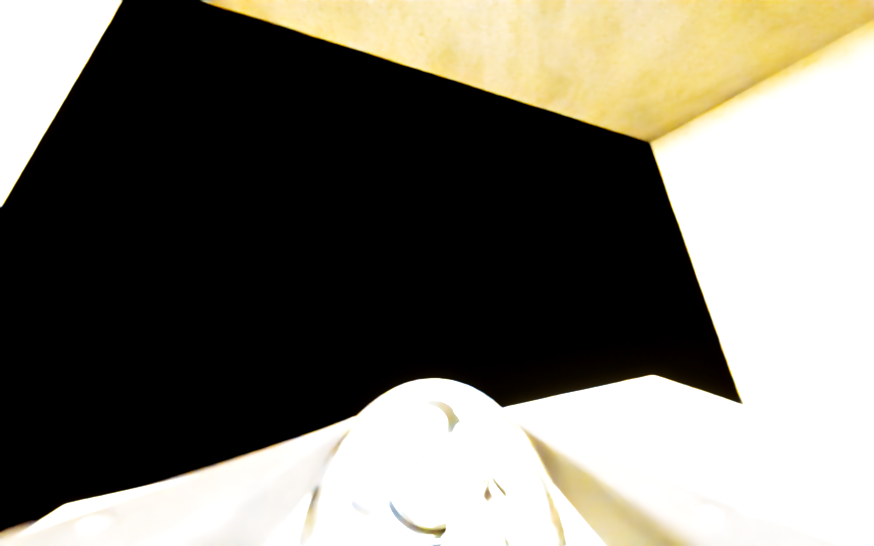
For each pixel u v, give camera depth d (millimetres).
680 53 948
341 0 761
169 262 544
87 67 598
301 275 628
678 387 614
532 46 914
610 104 1213
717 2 777
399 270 723
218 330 539
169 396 483
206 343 525
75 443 427
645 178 1387
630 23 837
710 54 954
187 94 661
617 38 888
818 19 831
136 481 438
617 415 486
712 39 895
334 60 867
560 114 1274
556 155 1158
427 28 846
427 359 676
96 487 421
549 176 1094
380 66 934
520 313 827
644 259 1159
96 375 458
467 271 803
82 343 464
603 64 992
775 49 936
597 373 865
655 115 1296
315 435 58
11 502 388
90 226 516
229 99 696
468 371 706
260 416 521
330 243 677
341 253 679
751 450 381
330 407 568
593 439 412
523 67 1002
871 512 276
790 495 300
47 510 397
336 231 692
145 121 608
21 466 401
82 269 493
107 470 430
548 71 1022
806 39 899
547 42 900
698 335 1132
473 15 807
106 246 515
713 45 918
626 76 1051
